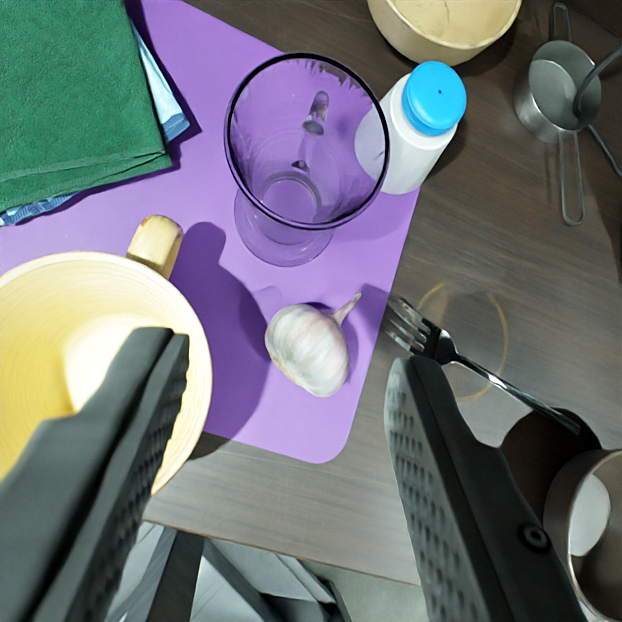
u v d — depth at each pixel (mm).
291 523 369
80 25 340
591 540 440
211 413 360
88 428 79
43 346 307
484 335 440
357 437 393
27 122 323
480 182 459
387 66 443
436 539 87
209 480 355
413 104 327
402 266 423
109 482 72
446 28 460
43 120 326
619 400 477
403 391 119
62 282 277
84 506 67
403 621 1193
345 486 385
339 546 378
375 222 419
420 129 338
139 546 916
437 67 334
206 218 376
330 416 386
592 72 458
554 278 471
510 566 74
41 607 55
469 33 453
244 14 407
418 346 419
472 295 441
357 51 436
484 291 445
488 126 469
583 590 406
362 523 385
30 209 328
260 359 375
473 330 437
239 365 370
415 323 420
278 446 371
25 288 264
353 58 433
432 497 92
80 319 320
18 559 58
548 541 81
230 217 381
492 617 67
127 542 77
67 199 336
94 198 353
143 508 85
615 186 509
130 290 300
